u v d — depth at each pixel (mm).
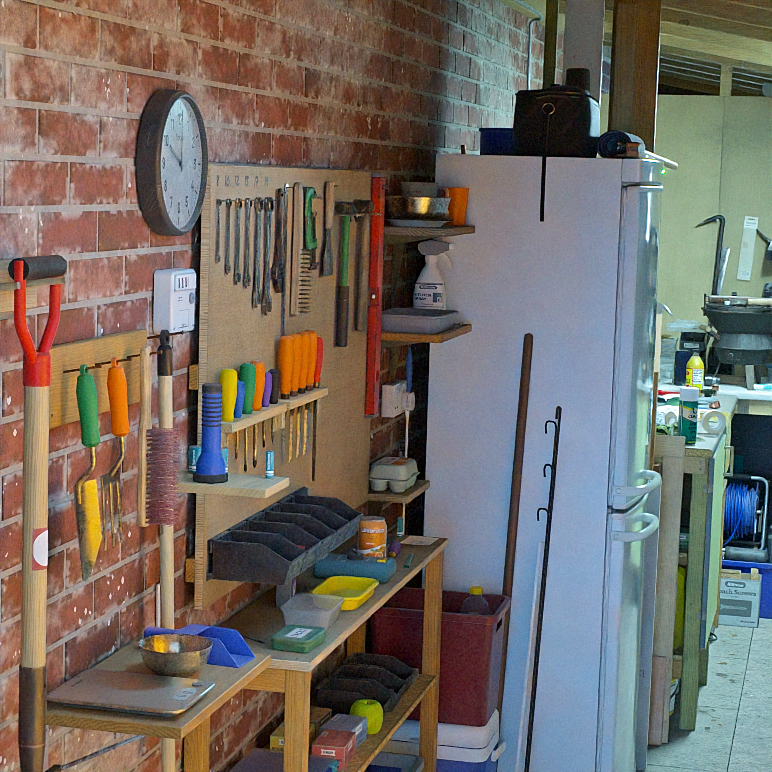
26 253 2589
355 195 4201
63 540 2773
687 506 6444
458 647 4543
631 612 4967
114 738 3017
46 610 2729
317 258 3920
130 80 2931
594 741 4894
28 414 2485
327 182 3930
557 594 4877
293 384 3695
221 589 3409
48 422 2503
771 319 7301
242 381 3353
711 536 5861
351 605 3670
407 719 4603
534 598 4812
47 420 2496
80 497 2702
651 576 5462
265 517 3607
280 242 3610
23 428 2498
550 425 4834
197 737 3345
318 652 3344
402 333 4475
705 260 7880
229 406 3292
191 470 3194
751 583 7303
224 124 3403
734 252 7846
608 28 7268
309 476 3956
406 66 4787
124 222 2941
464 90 5546
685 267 7905
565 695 4901
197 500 3292
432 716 4462
